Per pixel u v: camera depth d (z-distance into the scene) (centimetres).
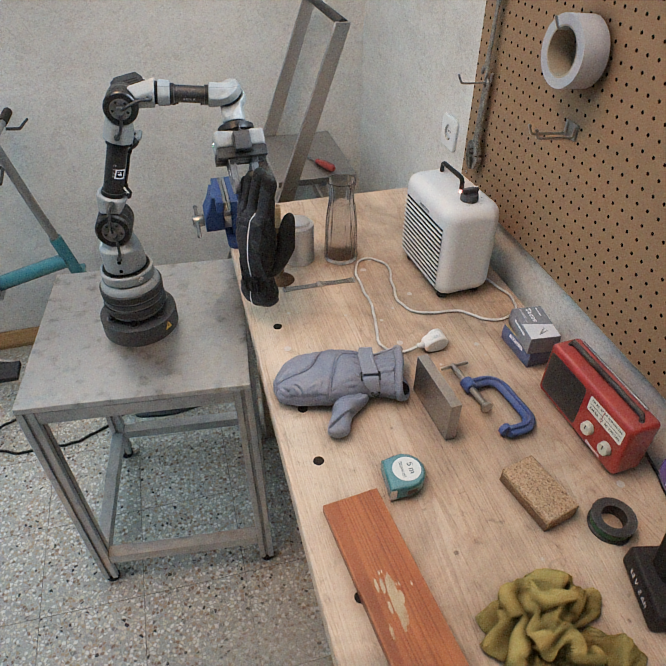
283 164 192.1
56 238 189.4
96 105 196.0
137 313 130.0
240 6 188.2
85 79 189.8
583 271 105.0
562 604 72.9
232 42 194.8
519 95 114.7
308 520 87.4
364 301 128.7
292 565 173.9
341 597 78.3
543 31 103.3
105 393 122.5
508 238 133.2
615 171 92.2
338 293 130.9
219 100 107.7
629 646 69.3
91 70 188.5
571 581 76.9
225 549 177.7
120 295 126.8
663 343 88.4
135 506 188.9
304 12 186.5
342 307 127.1
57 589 166.8
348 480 92.9
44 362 129.6
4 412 219.4
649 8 78.9
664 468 73.0
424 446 98.2
